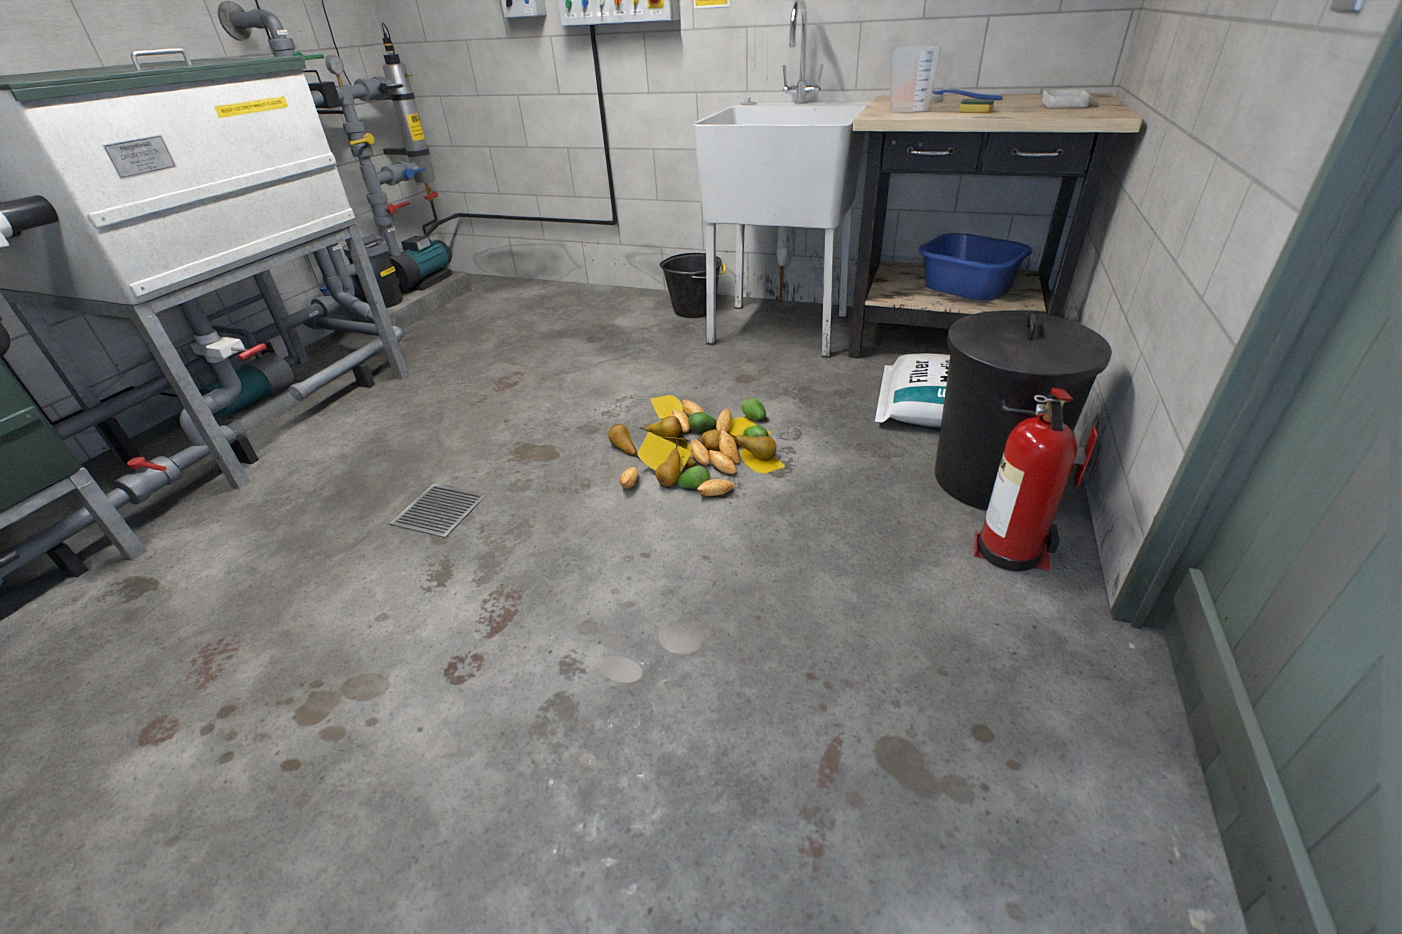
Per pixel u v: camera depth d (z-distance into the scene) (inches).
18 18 75.03
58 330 83.01
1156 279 61.42
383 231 119.32
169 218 68.72
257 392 92.75
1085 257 92.66
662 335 113.10
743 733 50.62
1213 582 49.05
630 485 75.74
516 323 120.64
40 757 51.79
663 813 45.88
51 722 54.42
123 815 47.60
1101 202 88.58
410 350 112.92
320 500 78.25
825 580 63.55
